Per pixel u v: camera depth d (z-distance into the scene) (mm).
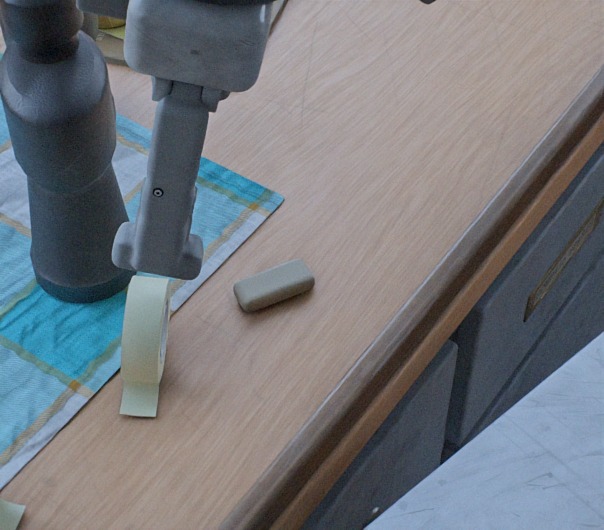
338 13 881
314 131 799
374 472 723
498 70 839
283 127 802
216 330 692
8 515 612
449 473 634
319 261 726
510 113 810
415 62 845
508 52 851
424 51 852
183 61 422
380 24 872
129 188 764
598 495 625
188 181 461
